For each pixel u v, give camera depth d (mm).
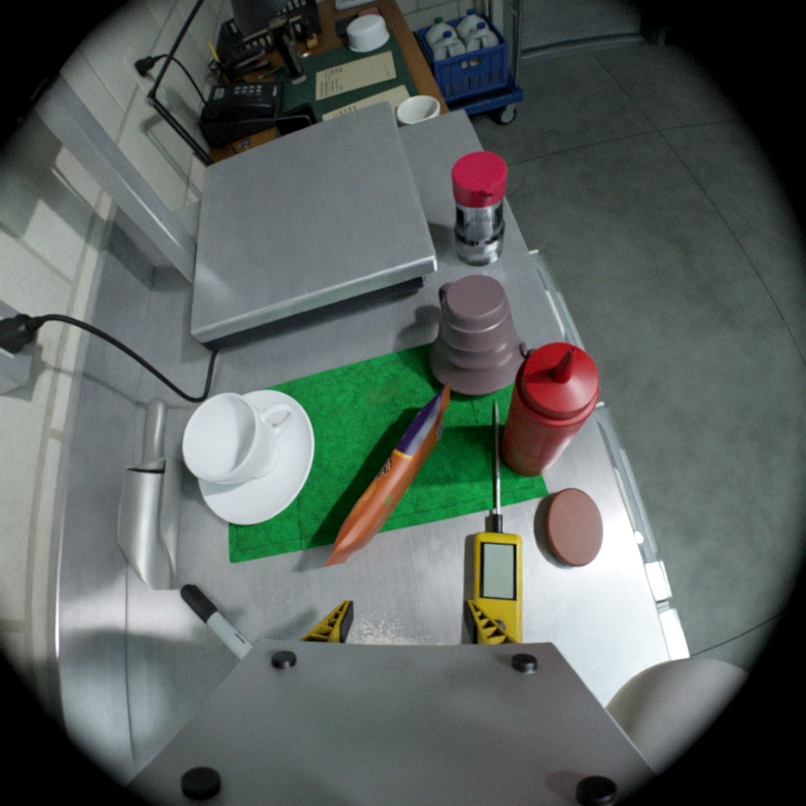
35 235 440
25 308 413
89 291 516
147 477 484
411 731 65
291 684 80
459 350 394
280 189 529
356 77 972
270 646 98
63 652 342
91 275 531
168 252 519
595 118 1754
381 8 1111
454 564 385
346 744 61
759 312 1256
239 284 478
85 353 472
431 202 563
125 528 444
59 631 346
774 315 1237
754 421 1140
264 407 479
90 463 444
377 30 977
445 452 423
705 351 1258
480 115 1918
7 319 329
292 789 50
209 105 908
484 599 351
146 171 710
